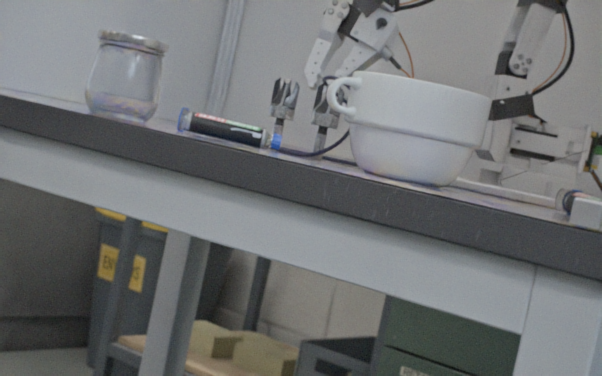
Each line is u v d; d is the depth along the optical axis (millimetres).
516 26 1087
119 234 2757
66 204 2856
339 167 876
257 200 798
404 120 836
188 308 1556
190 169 825
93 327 2812
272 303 2897
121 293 2426
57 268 2875
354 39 1043
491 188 1008
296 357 2380
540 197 1001
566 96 1283
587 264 639
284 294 2875
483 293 687
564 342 653
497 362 1715
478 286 689
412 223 709
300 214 774
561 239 649
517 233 666
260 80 1553
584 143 1054
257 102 1553
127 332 2732
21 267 2778
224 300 3001
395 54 1426
